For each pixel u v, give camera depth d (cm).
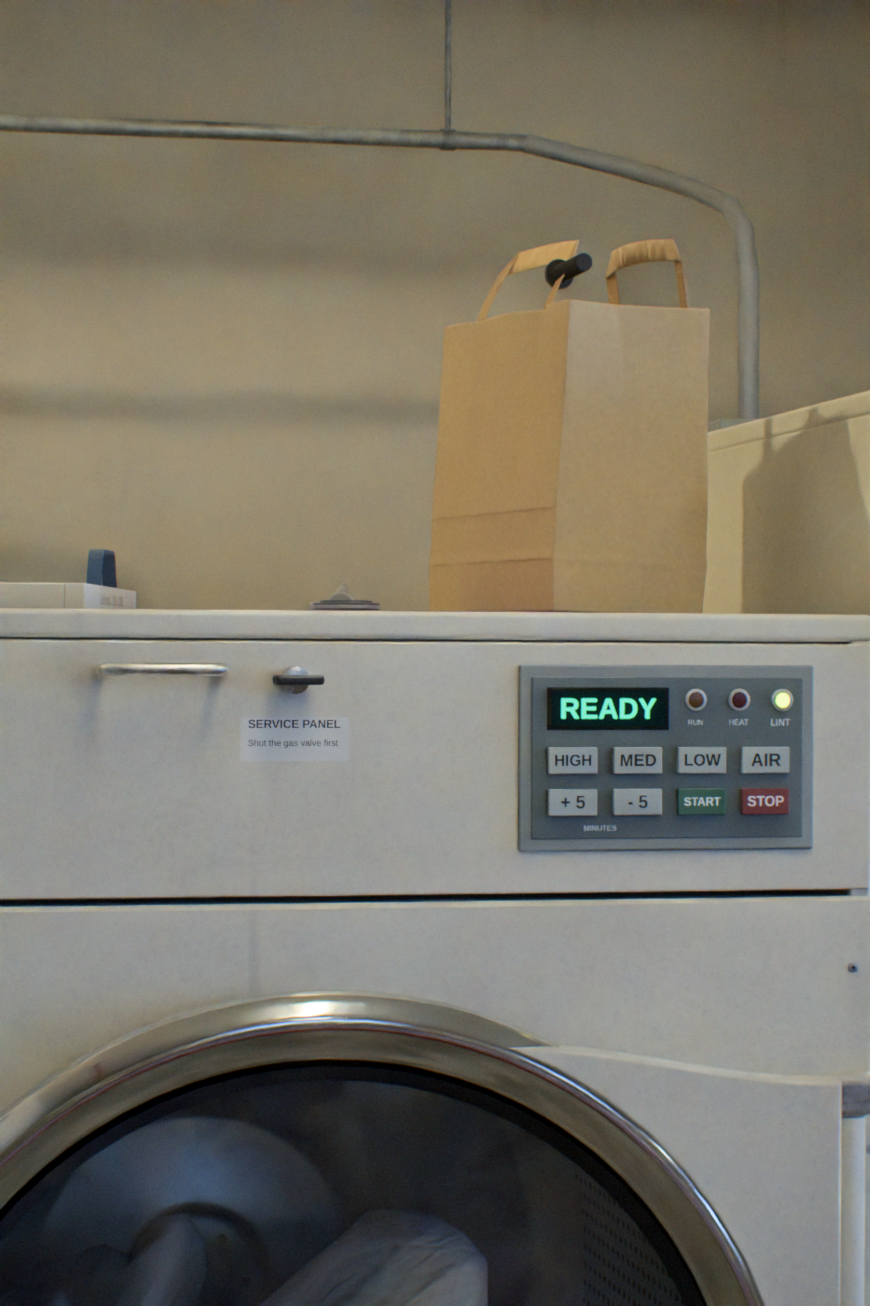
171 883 223.6
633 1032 231.0
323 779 226.0
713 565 285.2
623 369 247.7
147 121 357.7
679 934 231.7
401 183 393.5
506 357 256.5
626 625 231.1
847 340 406.2
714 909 232.3
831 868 234.3
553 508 244.6
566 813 228.9
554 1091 225.1
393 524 393.3
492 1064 224.3
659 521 248.0
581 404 245.2
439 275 394.6
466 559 261.8
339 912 226.2
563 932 229.8
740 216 345.0
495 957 228.7
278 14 390.1
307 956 225.7
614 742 230.1
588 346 245.6
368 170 392.6
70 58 384.6
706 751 231.2
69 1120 217.7
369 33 392.6
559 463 244.3
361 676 226.6
